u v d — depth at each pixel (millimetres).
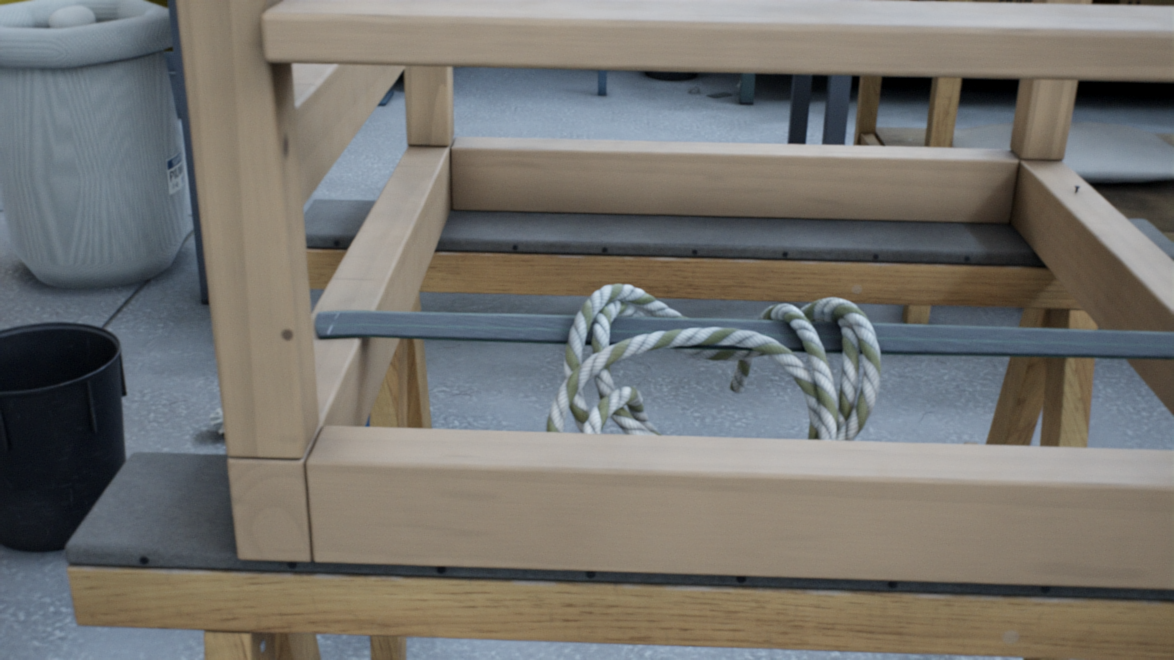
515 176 1336
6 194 2691
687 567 746
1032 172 1275
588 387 2362
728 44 608
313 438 753
